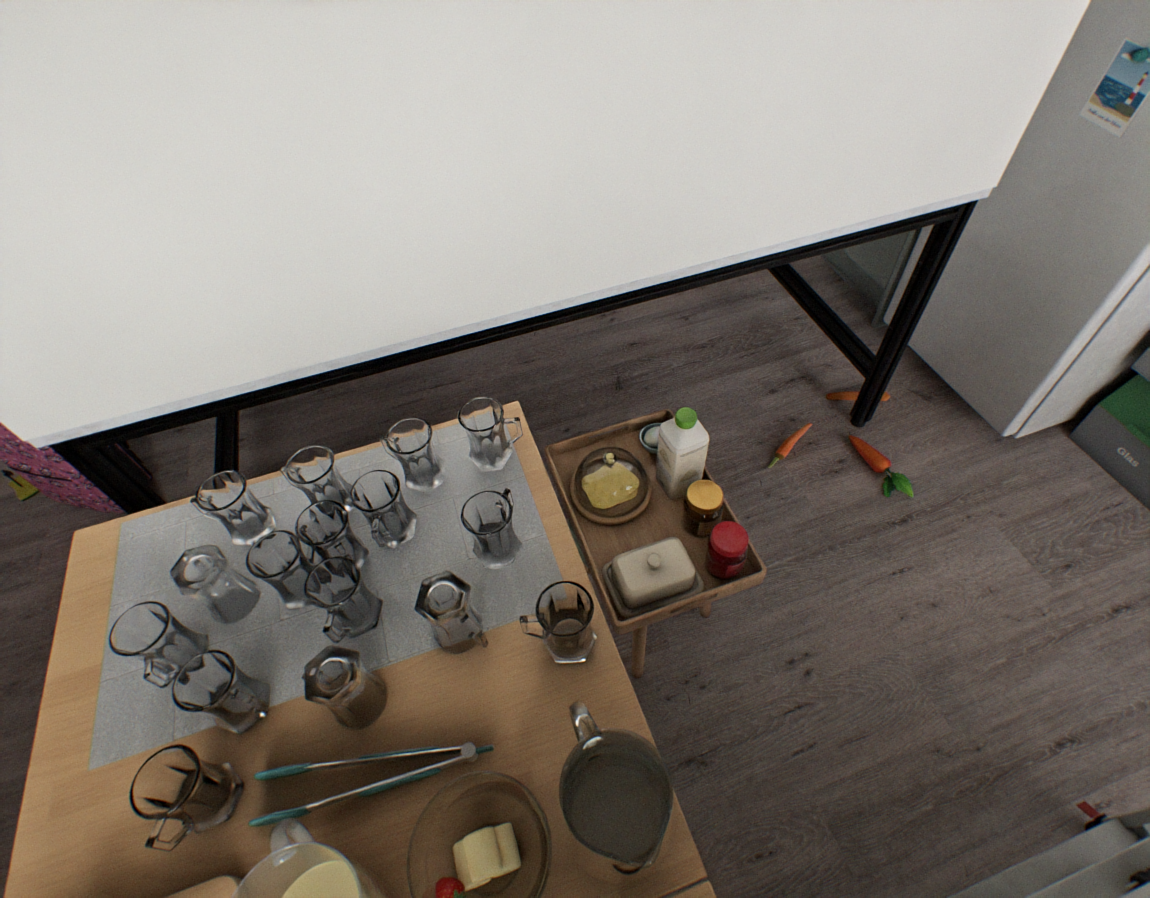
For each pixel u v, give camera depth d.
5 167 0.729
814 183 1.133
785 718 1.411
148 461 1.989
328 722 0.742
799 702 1.430
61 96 0.697
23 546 1.815
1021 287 1.574
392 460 0.982
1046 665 1.450
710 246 1.164
